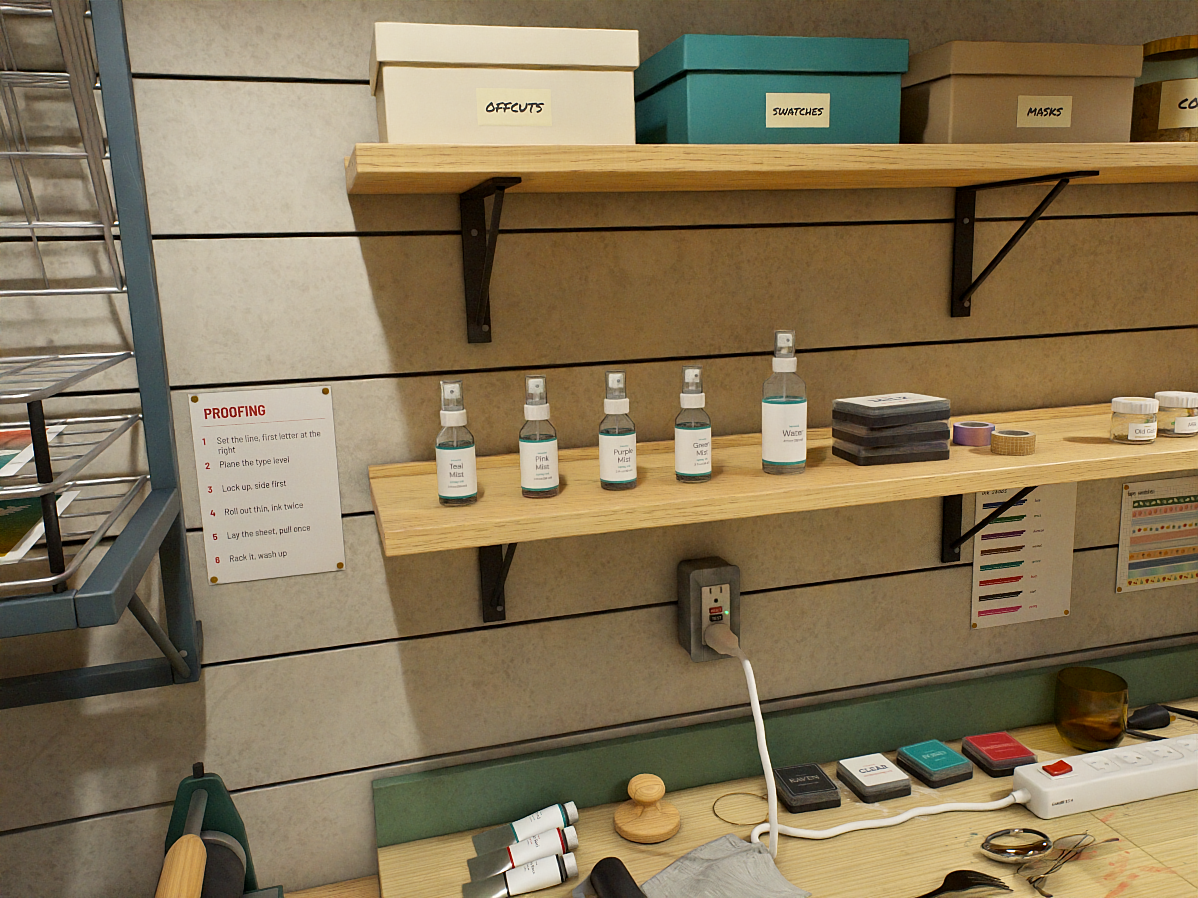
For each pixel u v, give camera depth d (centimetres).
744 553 112.5
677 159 79.6
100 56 80.9
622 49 78.7
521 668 107.2
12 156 76.5
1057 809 105.6
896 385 114.3
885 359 113.3
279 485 96.4
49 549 59.2
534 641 107.1
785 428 92.2
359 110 92.7
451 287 97.9
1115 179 109.3
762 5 102.0
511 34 76.4
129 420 83.5
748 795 111.7
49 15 80.3
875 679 120.7
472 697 106.2
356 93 92.4
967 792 111.2
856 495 89.8
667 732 112.3
